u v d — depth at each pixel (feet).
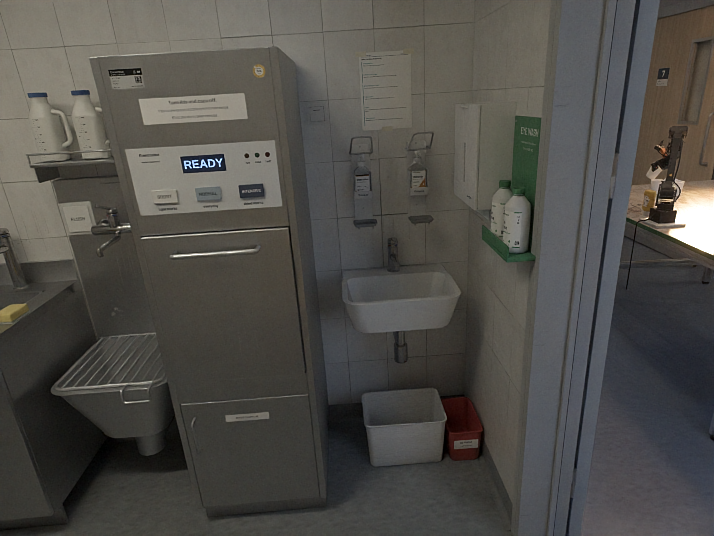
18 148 6.314
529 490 5.388
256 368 5.361
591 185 4.124
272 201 4.733
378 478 6.816
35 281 6.917
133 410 6.060
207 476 5.922
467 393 7.804
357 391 7.912
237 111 4.419
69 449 6.475
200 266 4.901
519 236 4.492
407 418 7.643
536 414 5.017
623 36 3.750
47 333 6.178
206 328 5.155
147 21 5.857
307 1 5.856
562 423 5.025
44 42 5.891
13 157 6.352
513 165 4.932
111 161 5.884
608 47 3.737
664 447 7.071
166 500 6.682
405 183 6.709
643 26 3.757
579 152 4.057
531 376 4.845
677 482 6.454
